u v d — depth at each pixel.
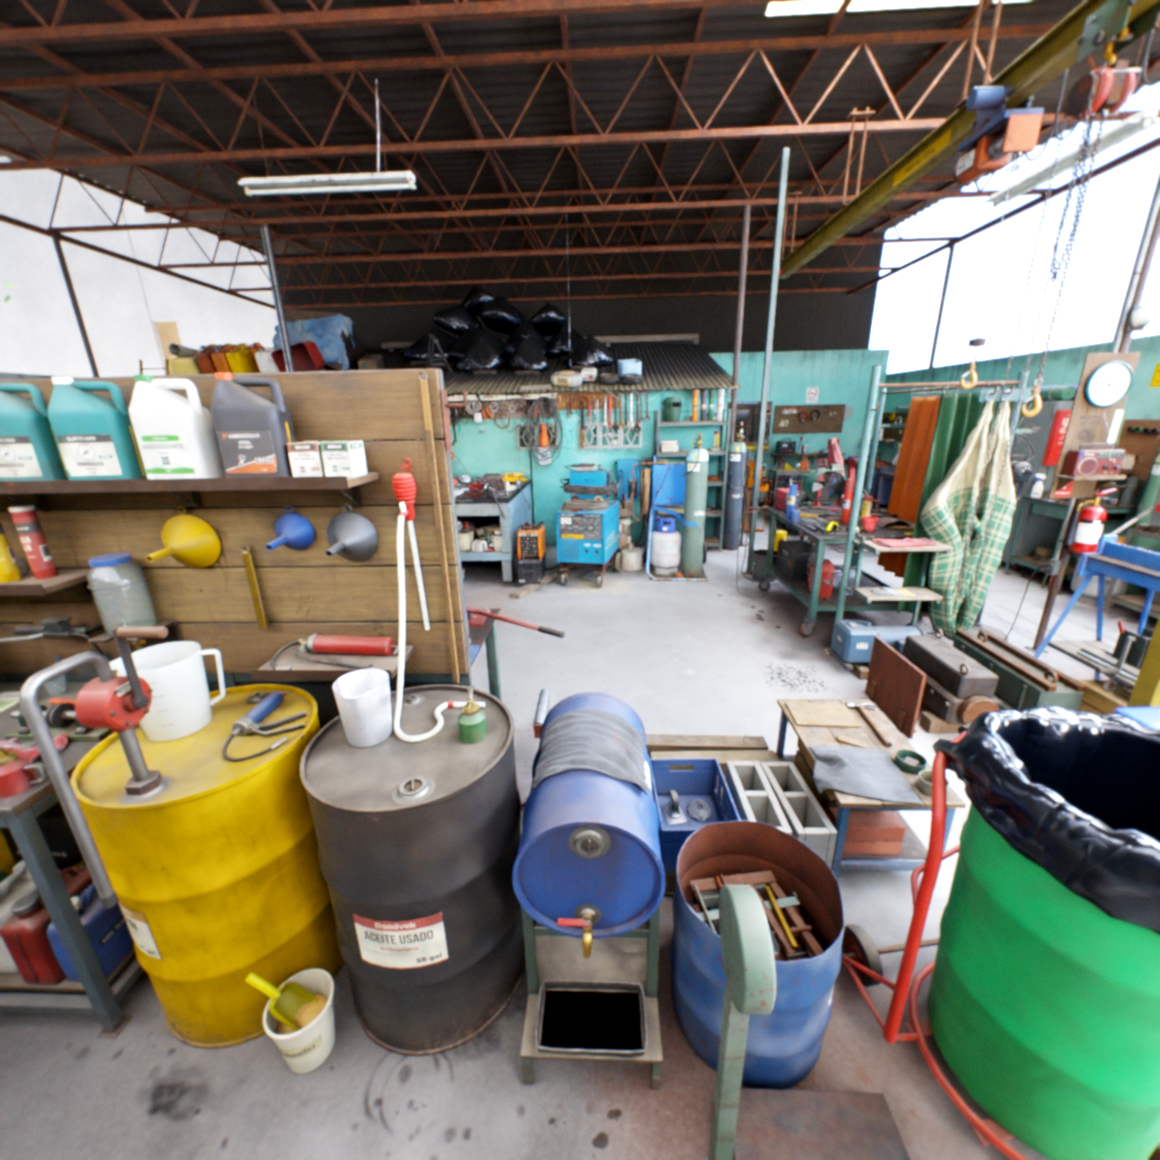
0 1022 1.553
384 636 1.755
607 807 1.266
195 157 4.464
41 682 1.036
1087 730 1.274
